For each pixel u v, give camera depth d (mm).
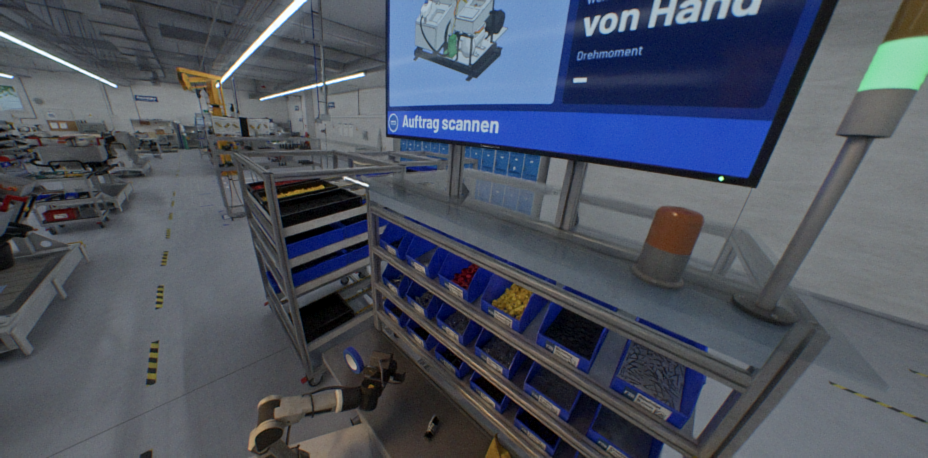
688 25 354
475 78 633
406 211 930
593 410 718
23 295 1844
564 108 506
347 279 2922
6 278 2004
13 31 4042
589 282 527
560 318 765
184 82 6079
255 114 16577
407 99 827
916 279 2737
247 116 16288
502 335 742
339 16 6156
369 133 10714
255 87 15987
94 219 3581
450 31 652
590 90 466
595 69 452
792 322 311
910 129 2574
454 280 948
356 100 10906
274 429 558
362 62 8342
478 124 658
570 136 510
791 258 309
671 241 373
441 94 722
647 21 385
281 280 1586
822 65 2910
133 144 7653
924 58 212
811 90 3017
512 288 894
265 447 561
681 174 401
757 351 363
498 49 573
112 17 4740
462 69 654
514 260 649
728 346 387
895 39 223
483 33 589
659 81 394
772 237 3557
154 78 10544
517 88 564
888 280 2886
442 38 675
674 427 488
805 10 279
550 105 523
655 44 386
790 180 3318
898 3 2447
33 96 10120
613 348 686
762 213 3583
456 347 911
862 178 2883
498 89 597
